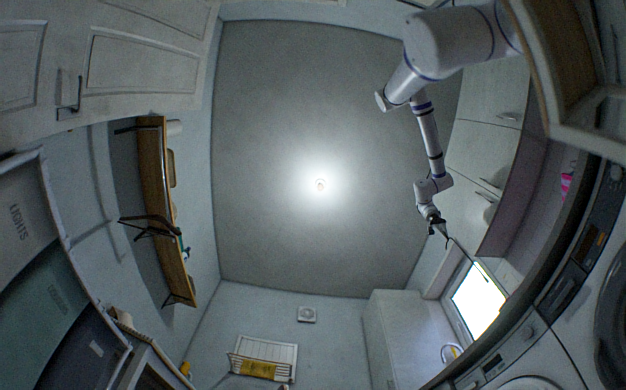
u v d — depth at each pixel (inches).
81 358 9.57
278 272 95.83
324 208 82.18
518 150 32.26
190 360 56.25
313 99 65.83
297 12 47.65
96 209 25.25
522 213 38.31
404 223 84.94
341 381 61.64
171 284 51.35
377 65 60.55
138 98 26.01
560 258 16.64
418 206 49.11
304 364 66.76
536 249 33.20
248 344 69.87
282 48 58.27
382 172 76.16
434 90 63.03
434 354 55.43
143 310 38.87
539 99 8.61
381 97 35.44
